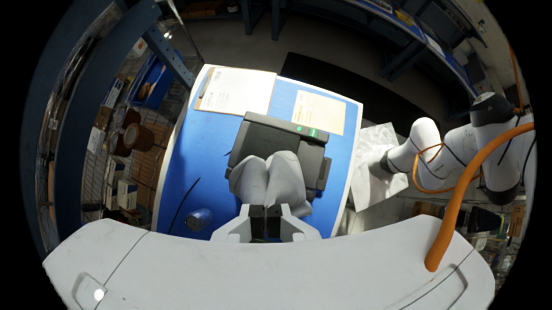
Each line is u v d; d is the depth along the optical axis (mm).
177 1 1460
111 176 649
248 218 86
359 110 624
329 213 561
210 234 532
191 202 545
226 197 554
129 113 673
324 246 53
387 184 707
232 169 407
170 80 817
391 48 1586
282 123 427
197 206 544
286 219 85
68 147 123
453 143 239
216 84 608
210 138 580
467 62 693
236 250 51
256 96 606
